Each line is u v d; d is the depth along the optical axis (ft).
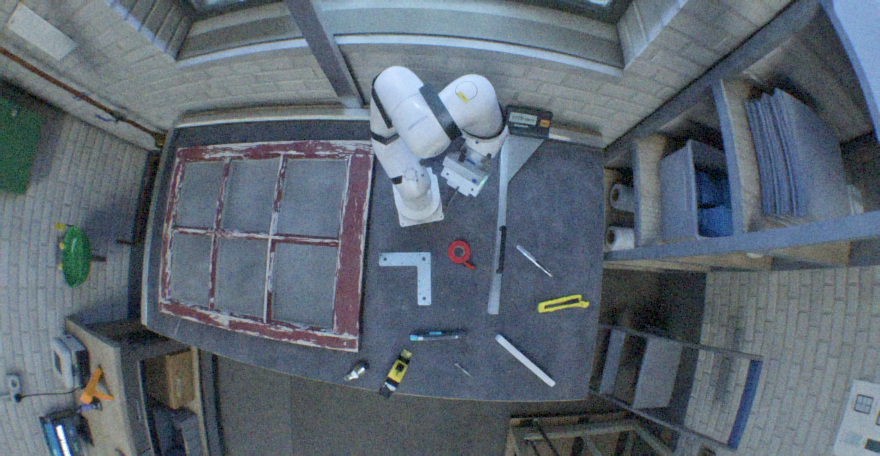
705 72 1.695
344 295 2.730
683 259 2.696
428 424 5.476
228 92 2.801
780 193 1.260
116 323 3.634
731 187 1.543
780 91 1.127
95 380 2.271
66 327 2.543
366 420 5.470
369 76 2.644
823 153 1.050
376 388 2.785
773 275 2.806
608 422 5.257
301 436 5.403
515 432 5.105
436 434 5.454
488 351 2.830
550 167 3.008
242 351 2.799
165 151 2.884
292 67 2.461
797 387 1.946
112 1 1.025
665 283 5.559
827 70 0.863
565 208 2.968
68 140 2.456
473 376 2.805
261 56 2.136
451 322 2.855
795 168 1.101
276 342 2.816
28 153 1.519
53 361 2.005
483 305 2.873
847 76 0.730
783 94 1.100
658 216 2.737
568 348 2.833
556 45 2.042
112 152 3.552
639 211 2.780
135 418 2.779
